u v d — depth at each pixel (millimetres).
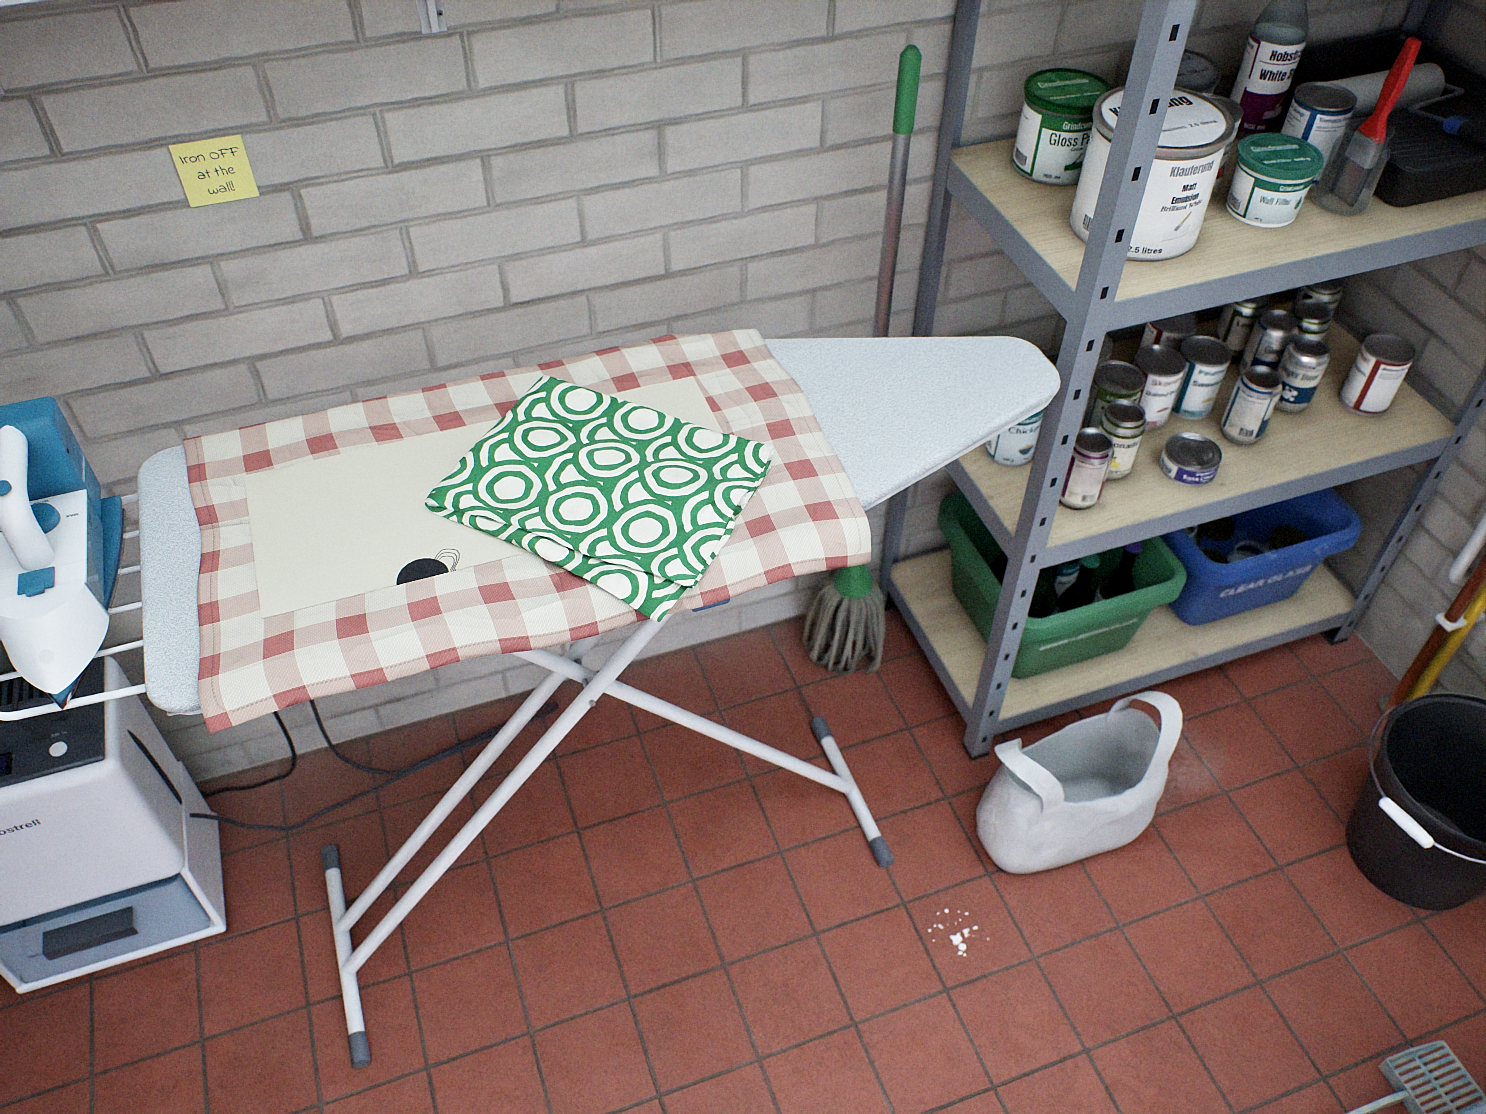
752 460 1329
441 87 1397
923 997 1836
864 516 1289
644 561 1222
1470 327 1914
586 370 1450
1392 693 2181
